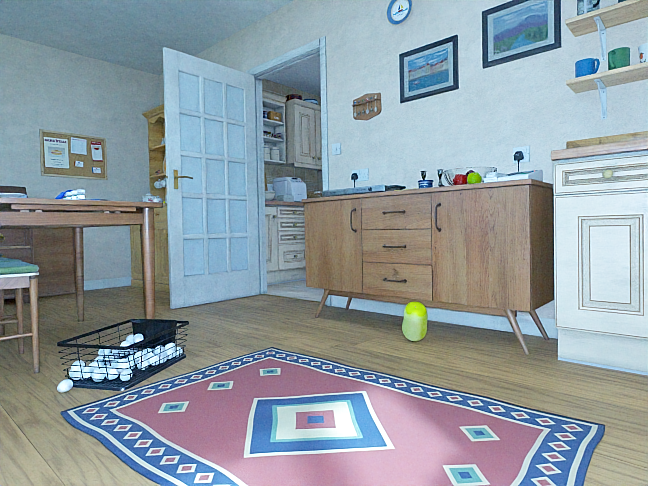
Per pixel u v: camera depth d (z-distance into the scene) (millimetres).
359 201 2476
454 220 2079
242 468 1040
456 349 2027
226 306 3307
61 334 2495
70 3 3403
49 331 2578
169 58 3198
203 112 3415
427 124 2651
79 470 1056
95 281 4486
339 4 3106
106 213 1989
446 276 2117
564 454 1065
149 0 3385
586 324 1713
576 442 1122
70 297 3943
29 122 4053
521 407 1345
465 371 1717
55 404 1469
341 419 1297
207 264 3441
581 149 1690
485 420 1269
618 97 1977
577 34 2055
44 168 4136
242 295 3700
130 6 3468
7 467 1076
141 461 1074
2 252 3532
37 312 1804
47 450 1157
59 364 1920
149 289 2132
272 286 4419
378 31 2880
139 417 1337
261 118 3914
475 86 2437
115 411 1382
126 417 1337
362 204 2461
